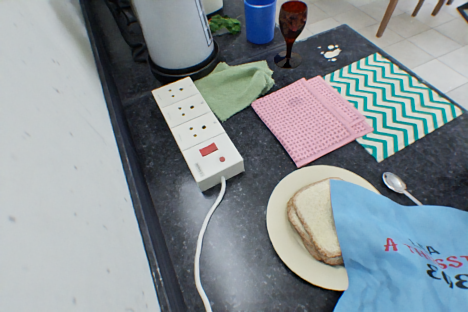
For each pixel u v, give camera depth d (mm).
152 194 422
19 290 115
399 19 2157
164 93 501
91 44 555
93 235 202
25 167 157
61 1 466
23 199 143
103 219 232
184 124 453
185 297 335
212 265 355
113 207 269
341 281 319
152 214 372
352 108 490
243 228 382
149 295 258
